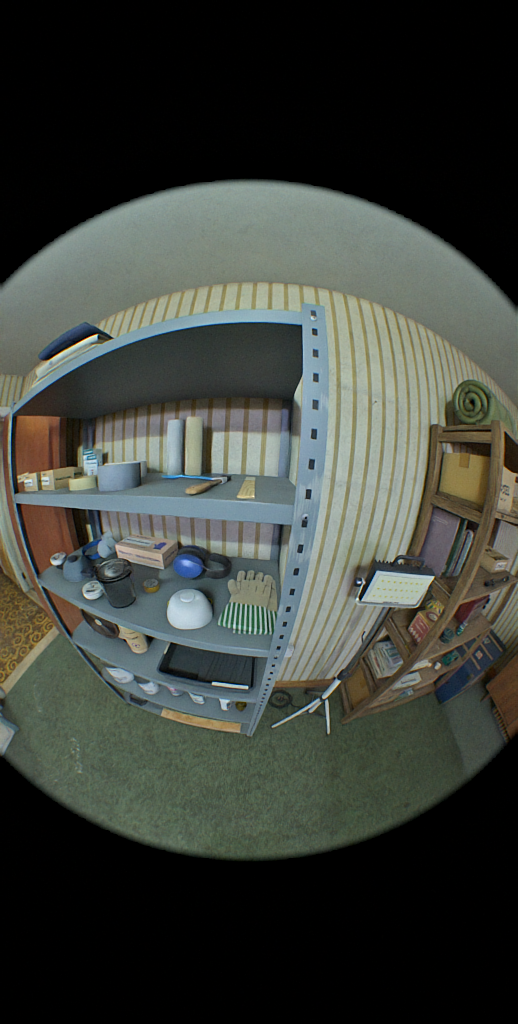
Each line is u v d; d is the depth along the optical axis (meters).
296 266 0.274
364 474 0.638
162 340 0.210
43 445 0.539
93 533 0.778
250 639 0.390
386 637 0.898
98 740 0.404
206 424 0.636
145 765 0.372
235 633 0.405
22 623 0.937
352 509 0.684
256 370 0.358
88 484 0.344
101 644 0.565
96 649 0.532
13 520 0.730
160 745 0.554
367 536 0.710
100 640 0.583
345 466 0.638
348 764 0.406
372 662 0.802
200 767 0.459
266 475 0.676
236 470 0.680
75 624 0.946
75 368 0.205
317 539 0.733
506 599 0.363
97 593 0.421
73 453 0.704
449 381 0.425
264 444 0.643
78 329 0.198
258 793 0.298
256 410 0.607
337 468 0.643
